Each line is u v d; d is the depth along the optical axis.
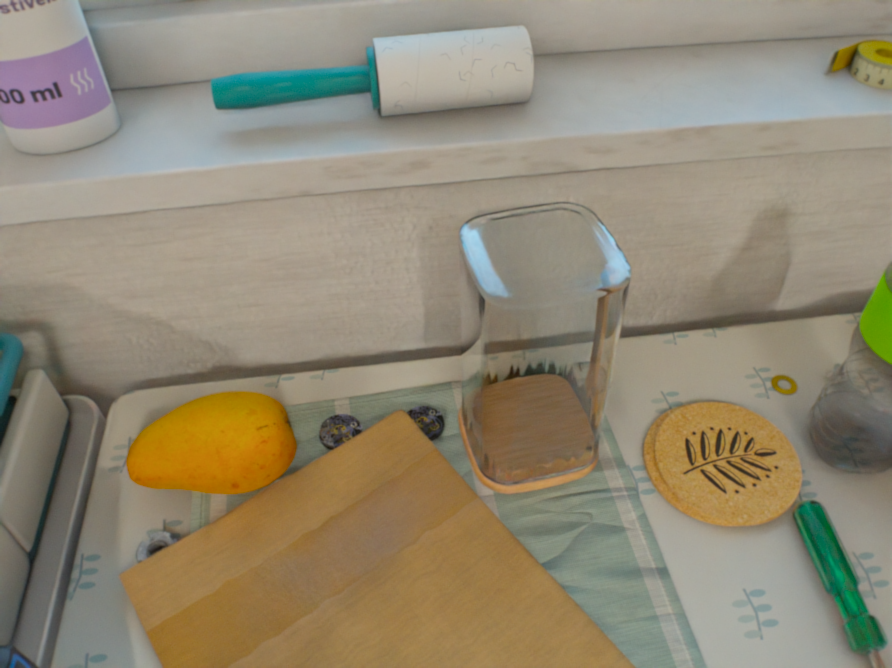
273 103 0.476
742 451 0.507
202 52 0.520
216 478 0.463
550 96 0.512
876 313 0.424
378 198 0.528
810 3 0.549
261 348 0.622
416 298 0.603
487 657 0.417
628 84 0.522
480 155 0.478
